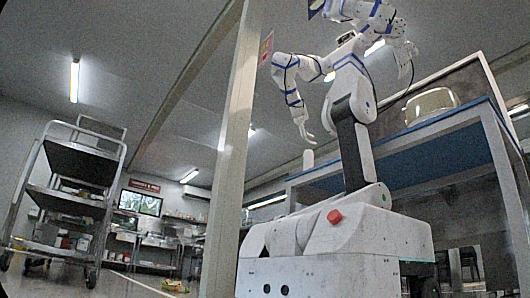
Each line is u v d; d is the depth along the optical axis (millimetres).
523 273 655
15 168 4002
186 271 6637
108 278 2573
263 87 3937
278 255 797
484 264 1592
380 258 658
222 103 4334
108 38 3105
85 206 1613
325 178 1702
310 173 1611
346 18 1271
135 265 5928
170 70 3658
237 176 1498
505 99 3727
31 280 1130
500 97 1455
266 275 789
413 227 828
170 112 4374
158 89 4048
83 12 2723
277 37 3096
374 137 2243
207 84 3919
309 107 4327
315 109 4368
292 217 851
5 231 4901
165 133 5310
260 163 6414
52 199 1542
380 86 3761
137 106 4477
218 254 1280
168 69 3640
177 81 3844
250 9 2073
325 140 5272
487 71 1567
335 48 3197
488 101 916
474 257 5994
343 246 627
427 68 3353
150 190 7404
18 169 4031
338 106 1267
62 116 4792
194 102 4335
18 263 1880
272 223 904
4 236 4852
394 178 1659
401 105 2114
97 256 1423
